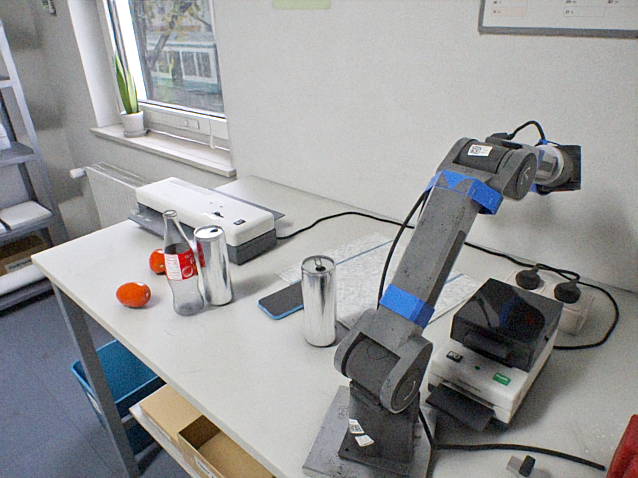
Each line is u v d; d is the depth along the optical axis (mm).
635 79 765
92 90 2229
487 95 947
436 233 507
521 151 514
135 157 2153
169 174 1992
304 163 1395
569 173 672
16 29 2323
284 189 1450
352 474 549
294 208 1313
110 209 2241
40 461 1599
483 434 611
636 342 762
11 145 2386
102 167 2240
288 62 1281
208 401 679
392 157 1169
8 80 2046
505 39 881
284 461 585
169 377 730
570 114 855
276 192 1429
